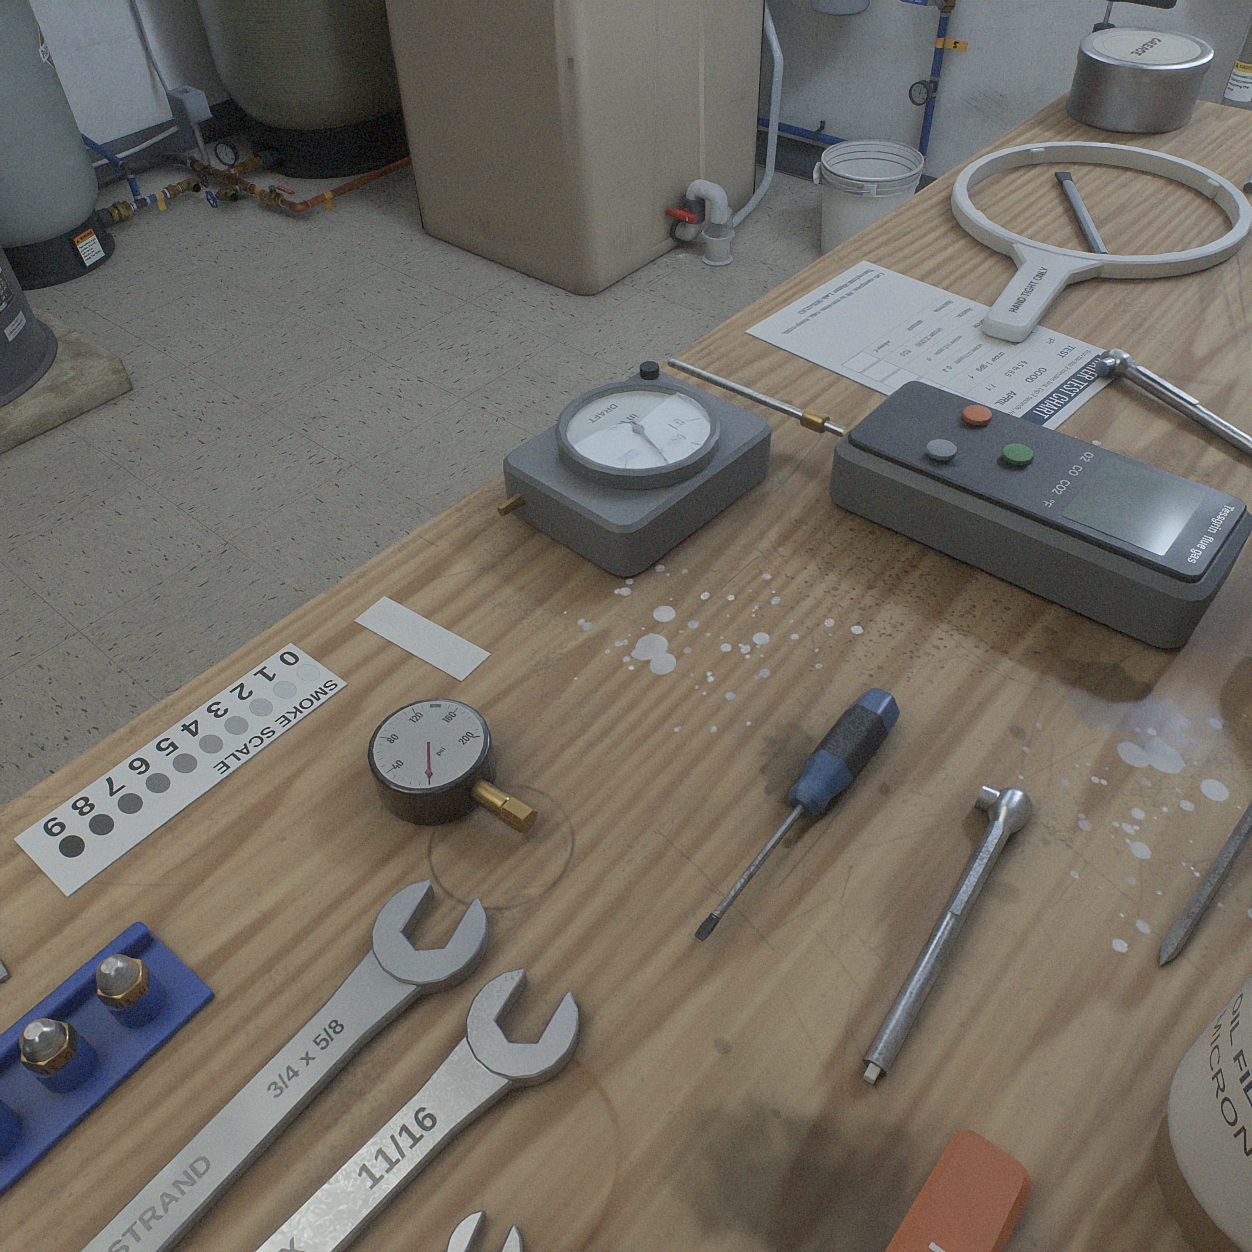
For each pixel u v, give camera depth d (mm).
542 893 433
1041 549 521
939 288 770
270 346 2501
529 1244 343
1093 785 461
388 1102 376
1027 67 2495
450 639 536
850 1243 340
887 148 2640
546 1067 373
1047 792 459
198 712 507
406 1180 352
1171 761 468
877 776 468
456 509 611
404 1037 392
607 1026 393
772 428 656
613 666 520
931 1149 359
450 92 2512
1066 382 679
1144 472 539
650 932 419
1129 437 637
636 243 2647
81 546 2005
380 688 515
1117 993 395
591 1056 385
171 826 463
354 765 483
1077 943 409
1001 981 399
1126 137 953
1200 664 507
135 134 3236
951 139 2713
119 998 380
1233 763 466
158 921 430
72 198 2675
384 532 2002
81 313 2647
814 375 697
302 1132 370
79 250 2759
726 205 2617
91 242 2789
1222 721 483
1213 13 2197
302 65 2923
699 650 526
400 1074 383
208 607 1873
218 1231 349
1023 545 527
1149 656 512
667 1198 351
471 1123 370
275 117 3059
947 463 550
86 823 464
